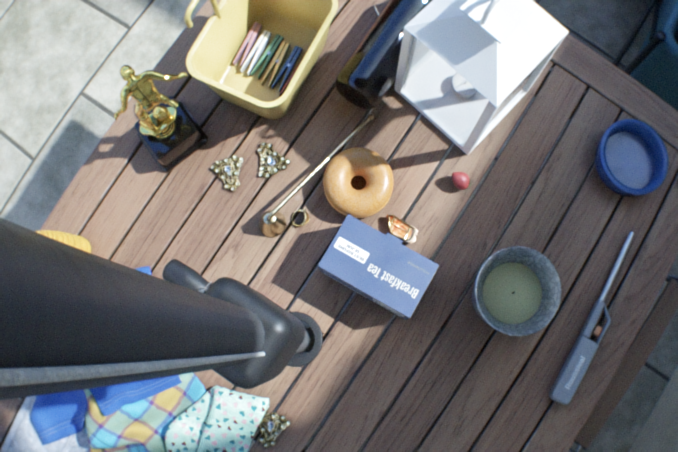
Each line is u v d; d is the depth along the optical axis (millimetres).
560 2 1771
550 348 882
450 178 923
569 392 849
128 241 905
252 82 941
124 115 936
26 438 848
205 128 933
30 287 108
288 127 934
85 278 138
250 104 869
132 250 902
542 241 908
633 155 922
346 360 879
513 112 940
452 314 897
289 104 902
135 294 173
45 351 115
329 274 857
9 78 1727
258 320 421
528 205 917
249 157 926
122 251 902
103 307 145
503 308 831
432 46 741
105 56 1738
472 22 715
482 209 915
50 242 133
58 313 119
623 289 896
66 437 850
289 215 912
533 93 946
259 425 859
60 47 1742
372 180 884
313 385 873
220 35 882
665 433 1425
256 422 842
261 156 922
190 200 915
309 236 907
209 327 261
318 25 941
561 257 904
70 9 1764
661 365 1596
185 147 904
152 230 908
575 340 884
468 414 867
